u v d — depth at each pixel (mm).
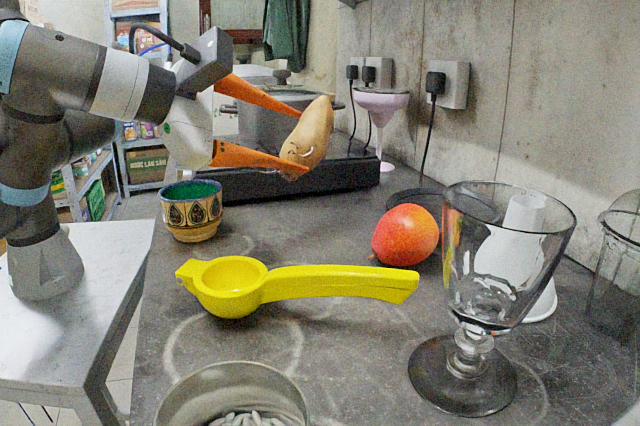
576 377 260
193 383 179
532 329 323
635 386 237
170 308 353
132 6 2341
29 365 330
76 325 405
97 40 2603
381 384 272
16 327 383
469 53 585
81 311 432
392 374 282
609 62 347
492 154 575
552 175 463
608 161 375
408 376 279
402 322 343
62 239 479
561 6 392
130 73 284
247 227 531
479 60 566
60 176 1699
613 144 364
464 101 610
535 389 255
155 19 2711
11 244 423
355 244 488
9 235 416
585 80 386
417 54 734
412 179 748
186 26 2823
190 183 523
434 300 374
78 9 2441
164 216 467
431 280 409
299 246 481
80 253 572
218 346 308
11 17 310
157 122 328
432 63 642
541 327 324
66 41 245
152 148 2859
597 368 265
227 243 485
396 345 313
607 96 361
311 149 443
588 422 216
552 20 412
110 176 3065
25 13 1728
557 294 374
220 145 353
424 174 778
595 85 374
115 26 2605
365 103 731
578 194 425
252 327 334
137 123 2790
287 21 1343
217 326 332
